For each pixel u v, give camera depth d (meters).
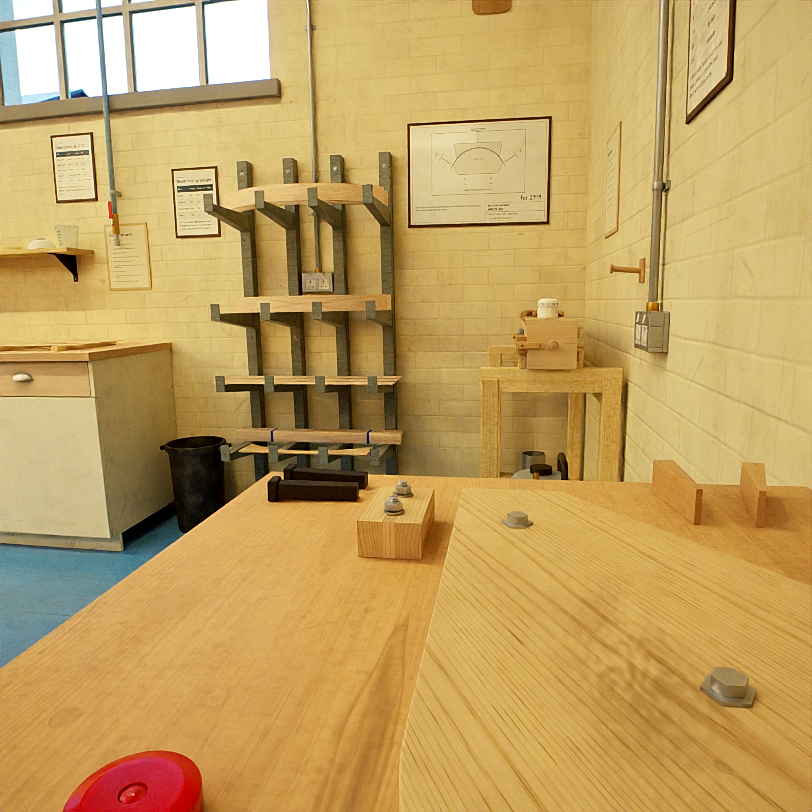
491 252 2.641
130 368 2.653
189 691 0.311
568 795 0.209
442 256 2.679
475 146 2.568
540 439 2.749
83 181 2.888
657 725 0.243
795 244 0.698
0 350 2.537
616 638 0.308
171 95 2.716
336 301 2.481
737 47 0.871
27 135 2.902
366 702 0.301
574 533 0.449
